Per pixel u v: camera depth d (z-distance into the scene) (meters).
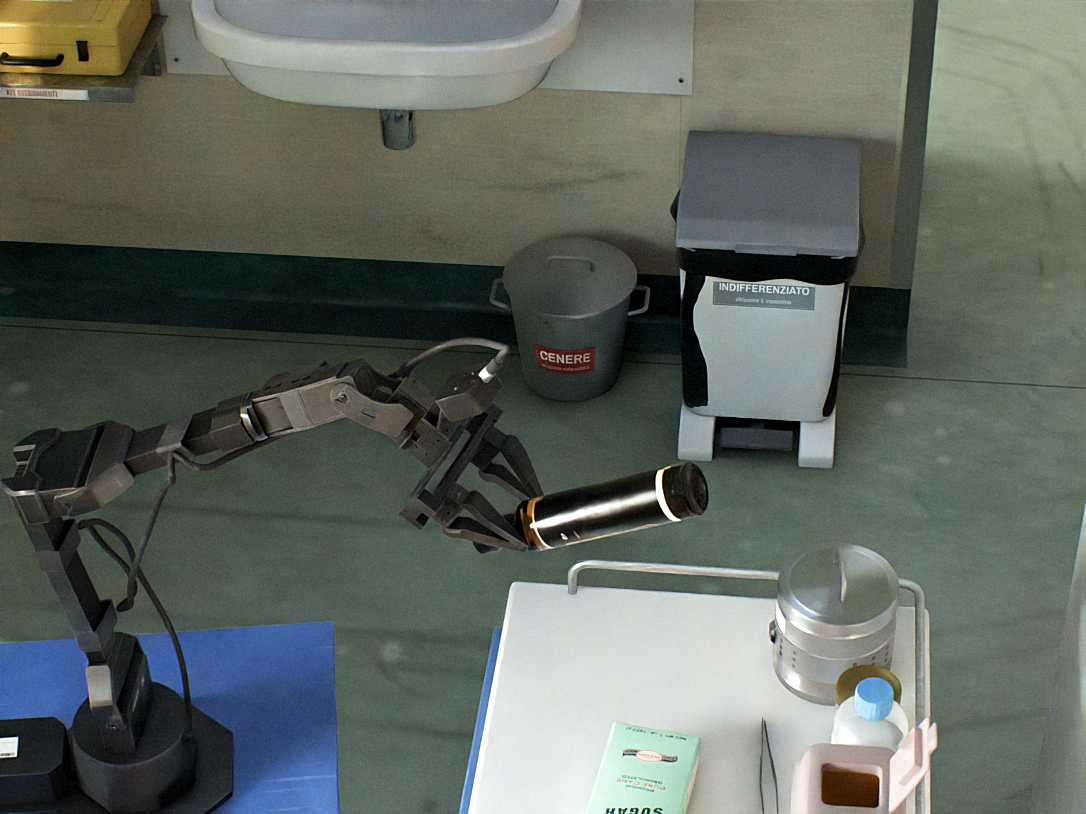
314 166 4.221
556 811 2.292
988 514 3.904
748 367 3.967
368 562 3.847
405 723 3.562
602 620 2.501
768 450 4.047
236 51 3.547
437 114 4.119
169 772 2.409
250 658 2.609
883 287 4.236
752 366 3.964
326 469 4.034
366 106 3.603
